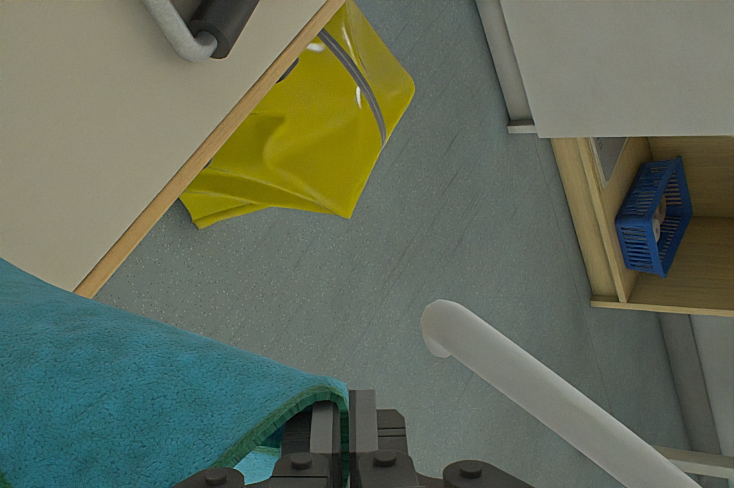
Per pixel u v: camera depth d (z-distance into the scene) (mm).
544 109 2447
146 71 614
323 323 2022
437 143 2316
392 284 2197
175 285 1719
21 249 550
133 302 1650
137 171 610
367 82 1513
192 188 1635
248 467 306
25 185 551
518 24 2352
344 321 2073
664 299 2848
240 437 279
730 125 2249
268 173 1493
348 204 1528
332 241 2036
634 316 3193
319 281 2009
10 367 299
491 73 2490
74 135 575
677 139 2933
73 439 287
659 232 2841
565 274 2822
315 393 279
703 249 2936
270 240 1897
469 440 2457
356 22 1584
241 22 635
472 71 2423
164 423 288
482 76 2458
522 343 2645
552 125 2462
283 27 706
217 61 659
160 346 304
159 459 282
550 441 2780
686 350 3367
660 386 3372
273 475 248
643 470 105
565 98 2403
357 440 265
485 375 106
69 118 572
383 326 2176
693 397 3466
